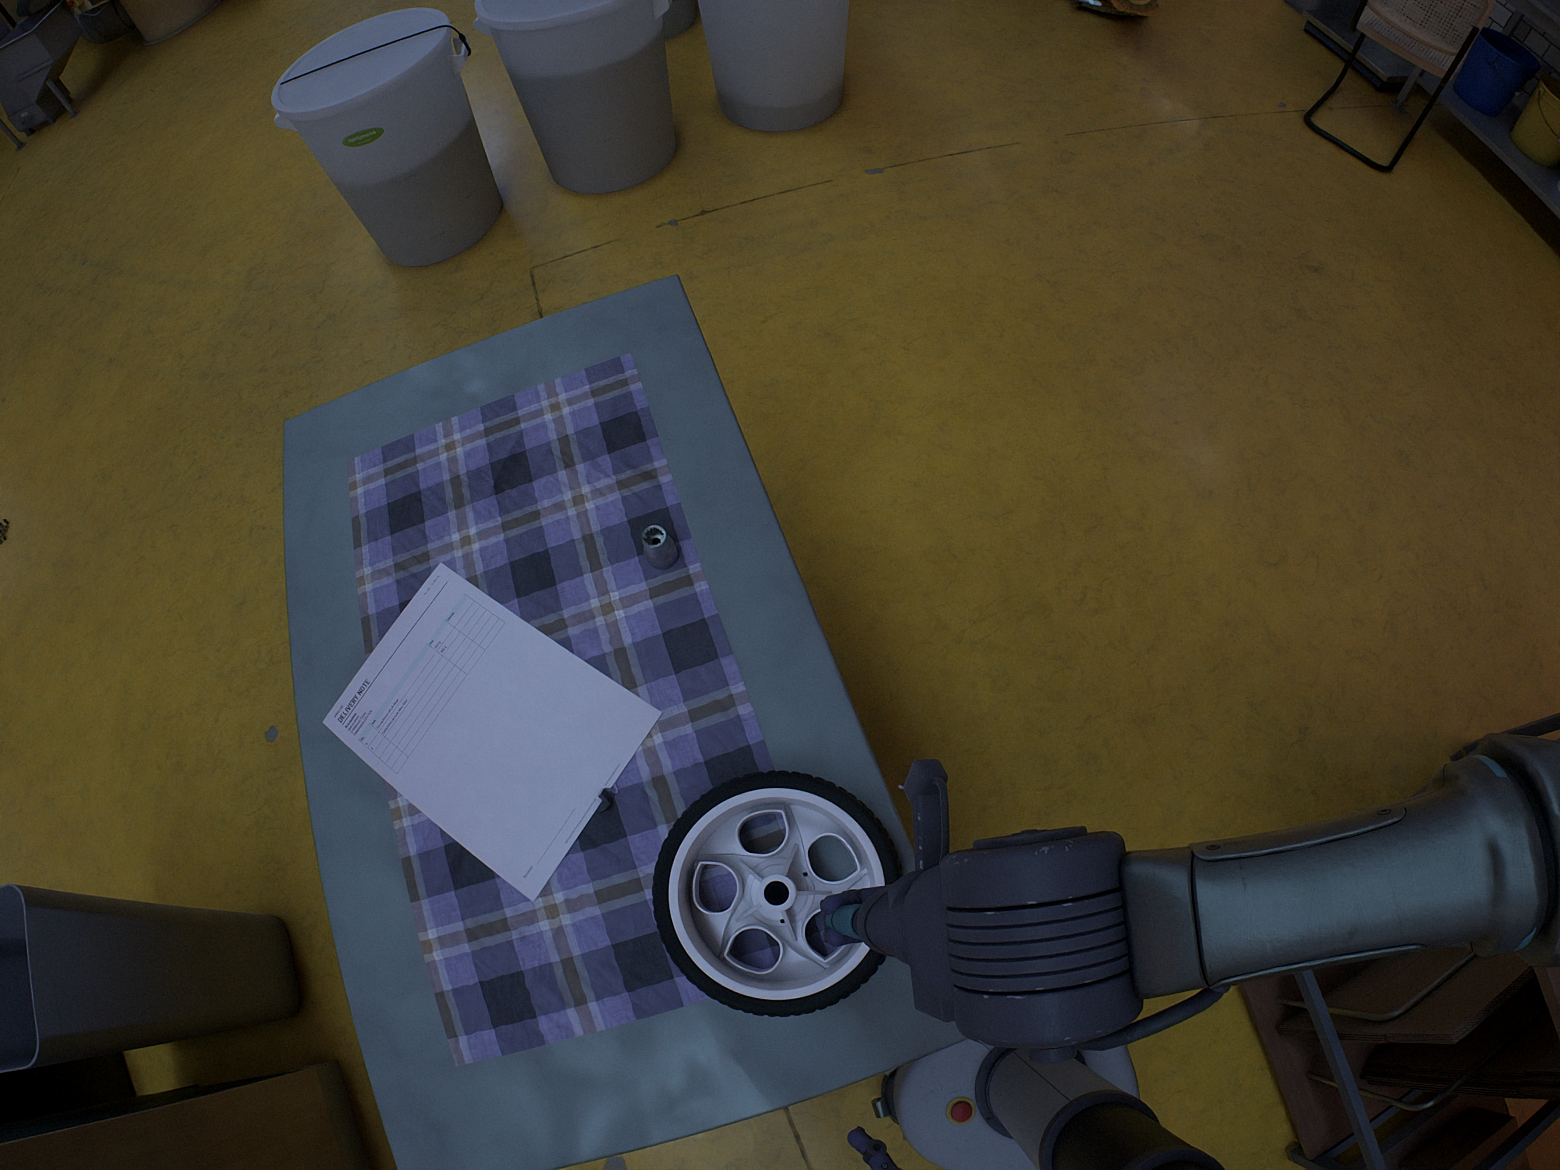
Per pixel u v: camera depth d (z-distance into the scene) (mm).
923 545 1688
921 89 2416
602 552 746
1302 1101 1091
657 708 682
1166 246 2072
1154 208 2145
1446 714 1474
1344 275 2042
